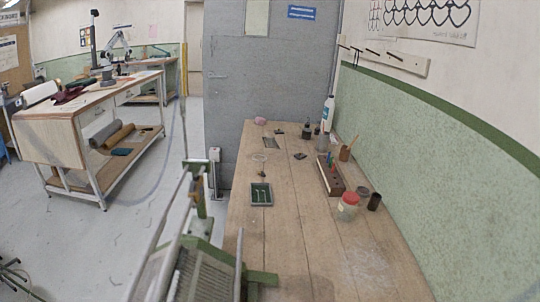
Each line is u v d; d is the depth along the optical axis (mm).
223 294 355
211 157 1671
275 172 937
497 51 277
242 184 847
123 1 3496
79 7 3388
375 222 690
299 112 1630
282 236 632
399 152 716
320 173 945
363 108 1024
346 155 1034
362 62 1023
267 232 643
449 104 465
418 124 610
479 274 293
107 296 937
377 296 444
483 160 347
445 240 437
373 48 863
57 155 1194
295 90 1550
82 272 1018
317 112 1628
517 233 222
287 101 1590
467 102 398
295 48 1407
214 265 392
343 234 644
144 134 2477
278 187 846
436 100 519
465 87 400
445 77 472
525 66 208
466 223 376
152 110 3805
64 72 4121
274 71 1486
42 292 769
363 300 439
